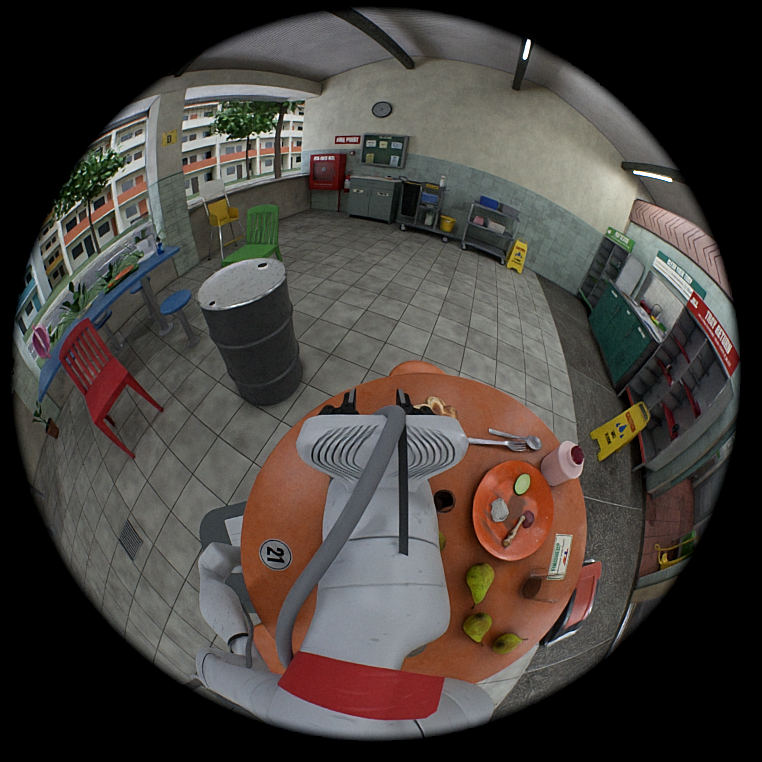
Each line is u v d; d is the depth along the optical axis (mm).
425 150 2794
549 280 3532
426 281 2521
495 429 571
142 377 1323
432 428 116
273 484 433
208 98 945
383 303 2141
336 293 2177
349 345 1757
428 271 2701
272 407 1367
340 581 77
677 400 824
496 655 176
